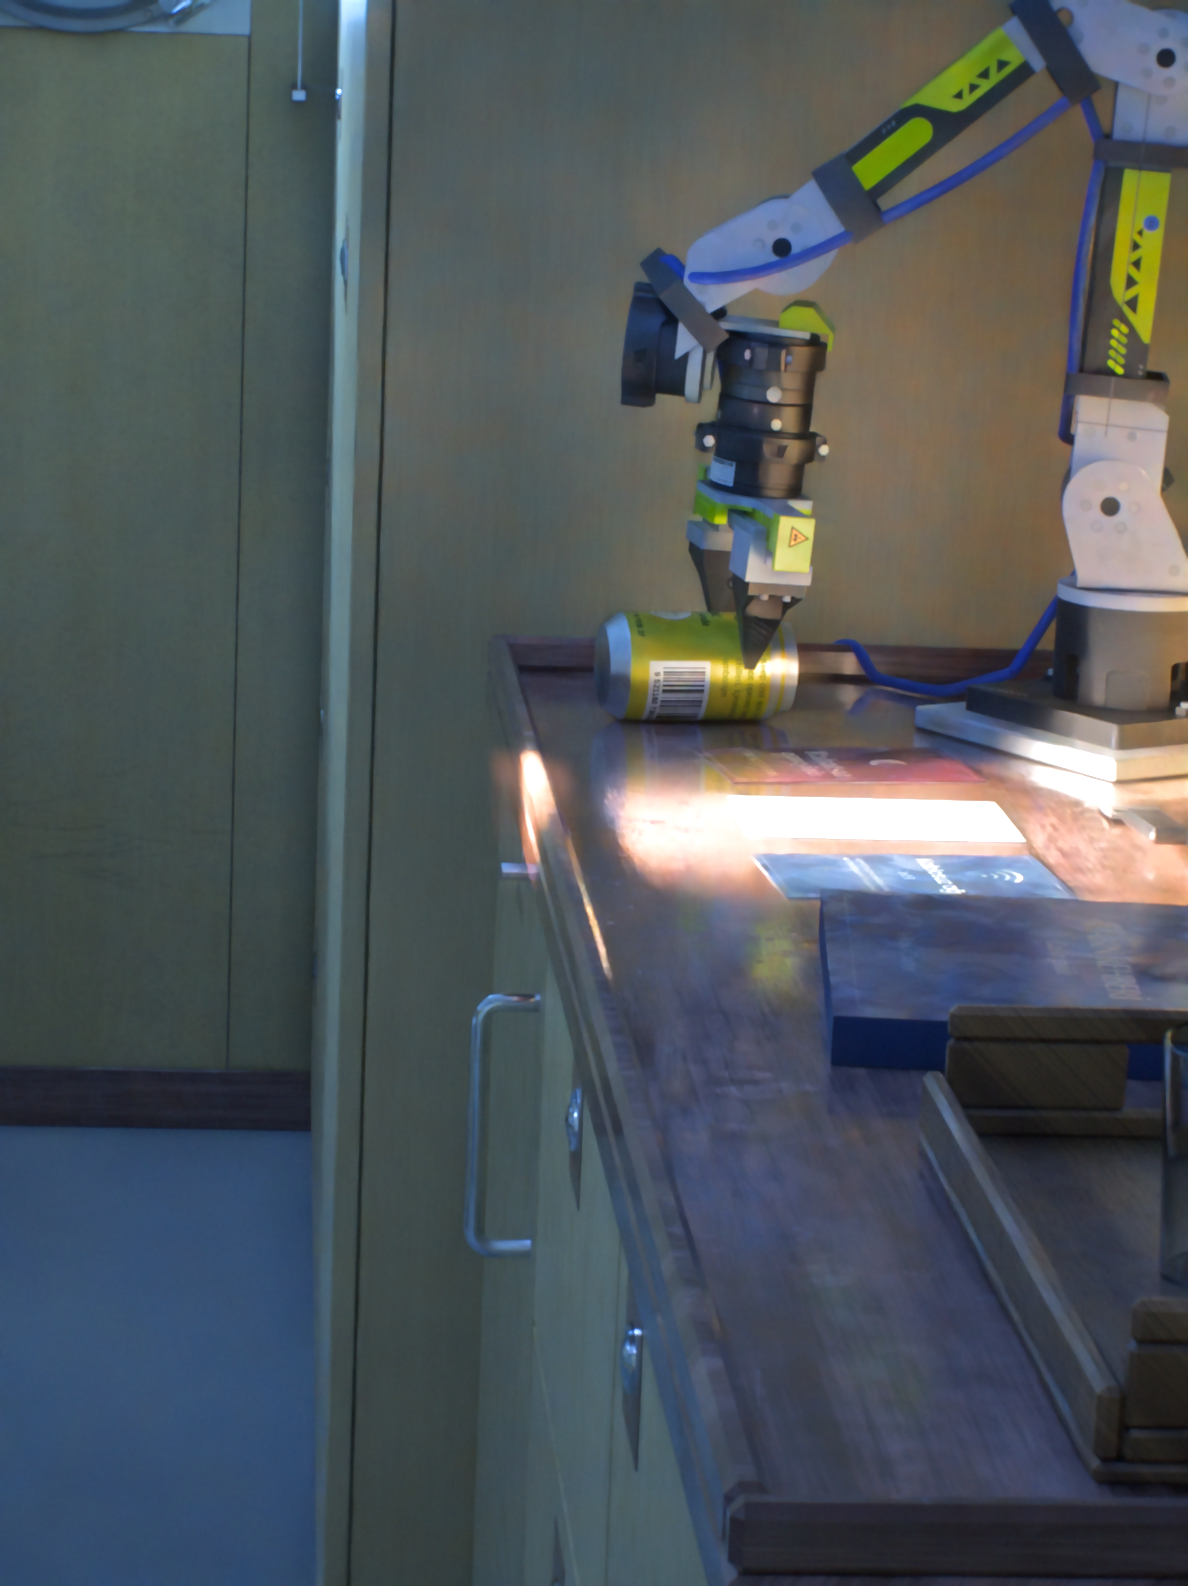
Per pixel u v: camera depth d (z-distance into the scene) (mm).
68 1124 4567
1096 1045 1577
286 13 4342
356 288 2709
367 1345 2782
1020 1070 1575
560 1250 1996
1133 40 2336
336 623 3306
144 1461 3571
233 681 4485
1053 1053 1575
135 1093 4565
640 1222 1451
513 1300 2365
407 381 2650
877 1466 1246
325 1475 2815
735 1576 1157
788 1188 1527
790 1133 1599
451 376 2652
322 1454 2979
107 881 4520
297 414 4430
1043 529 2701
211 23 4340
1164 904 1926
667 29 2616
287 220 4387
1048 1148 1568
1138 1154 1565
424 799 2708
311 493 4449
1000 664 2639
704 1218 1486
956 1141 1497
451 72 2612
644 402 2431
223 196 4377
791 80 2629
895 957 1800
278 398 4425
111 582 4453
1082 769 2347
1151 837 2135
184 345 4406
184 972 4547
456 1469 2805
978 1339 1366
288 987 4560
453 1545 2816
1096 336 2373
